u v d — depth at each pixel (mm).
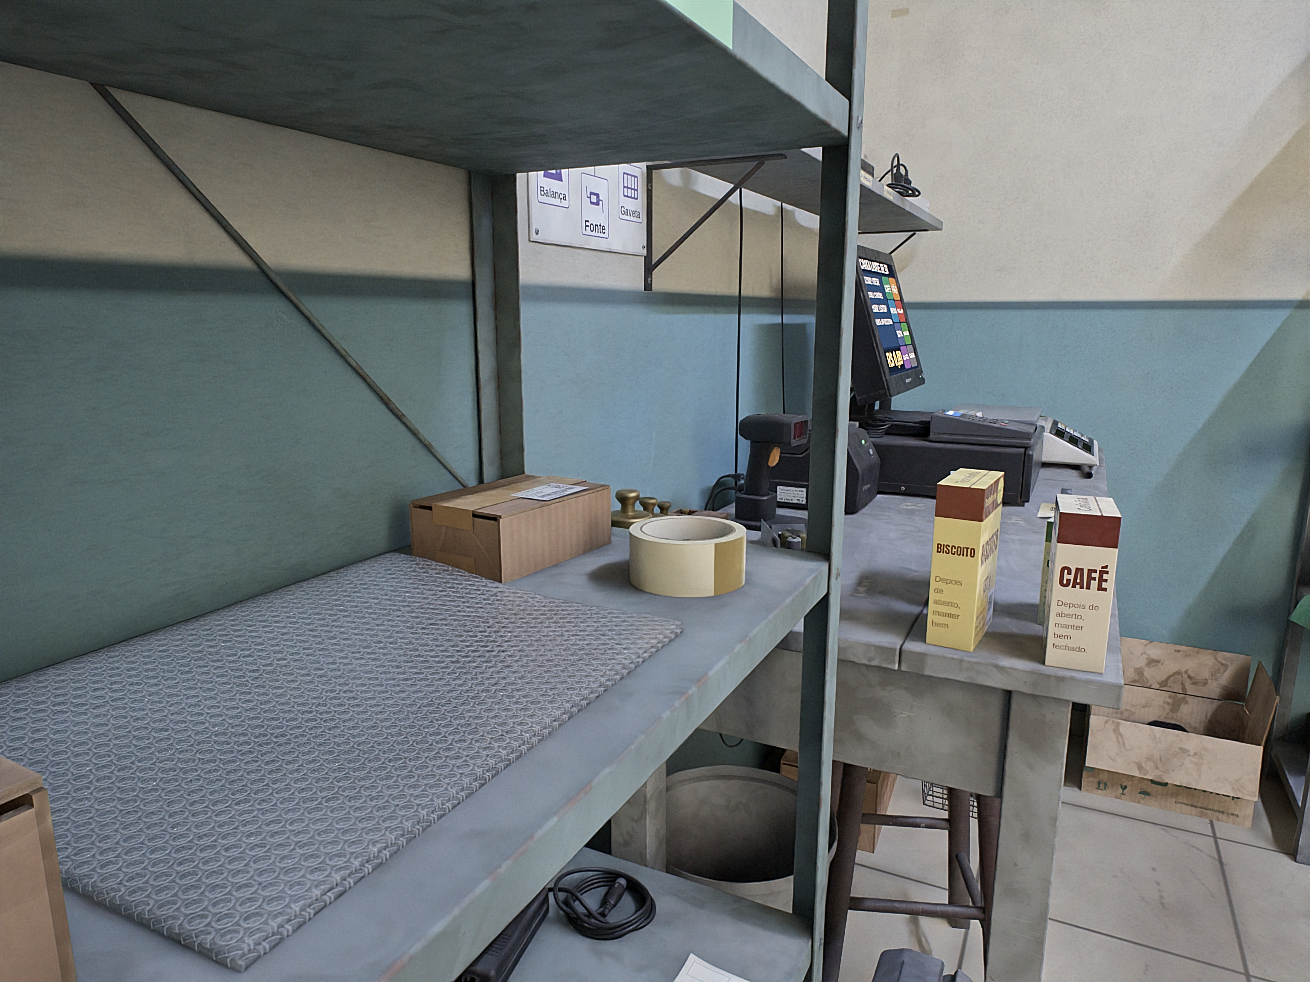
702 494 1554
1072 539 780
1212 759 1912
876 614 949
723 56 492
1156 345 2091
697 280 1448
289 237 712
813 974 881
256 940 313
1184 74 1970
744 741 1900
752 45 514
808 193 1533
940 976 1128
